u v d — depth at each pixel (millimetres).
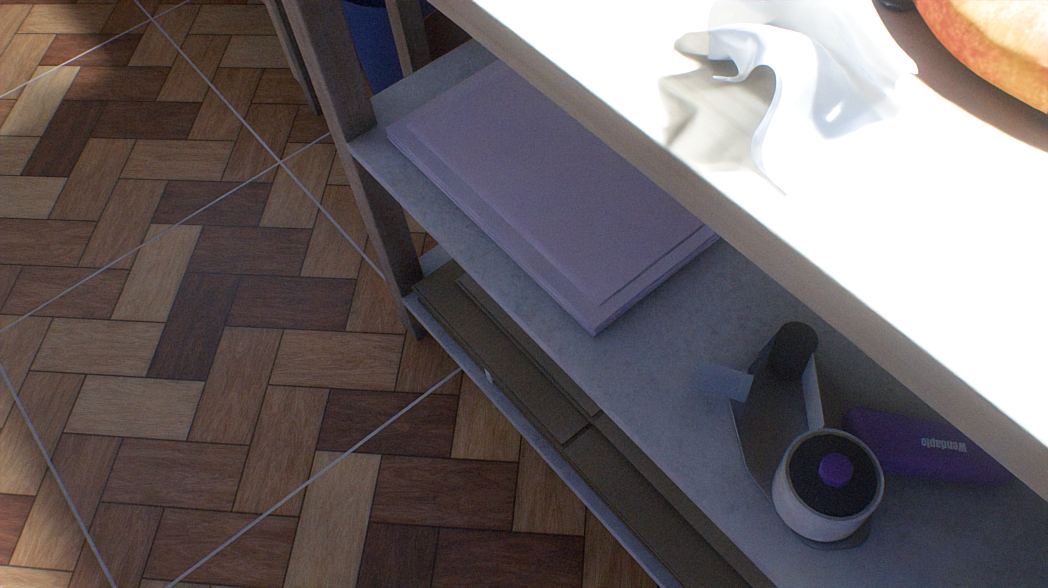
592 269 837
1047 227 365
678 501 989
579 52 440
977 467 684
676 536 976
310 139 1623
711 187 388
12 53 1813
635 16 454
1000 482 692
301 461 1252
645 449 754
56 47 1817
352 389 1316
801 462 673
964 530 693
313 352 1357
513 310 834
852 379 775
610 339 811
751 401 764
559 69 437
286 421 1290
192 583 1157
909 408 757
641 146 416
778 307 822
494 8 463
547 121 953
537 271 839
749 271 848
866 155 392
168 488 1236
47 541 1198
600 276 832
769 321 814
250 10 1855
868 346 362
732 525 705
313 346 1363
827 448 679
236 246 1485
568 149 928
